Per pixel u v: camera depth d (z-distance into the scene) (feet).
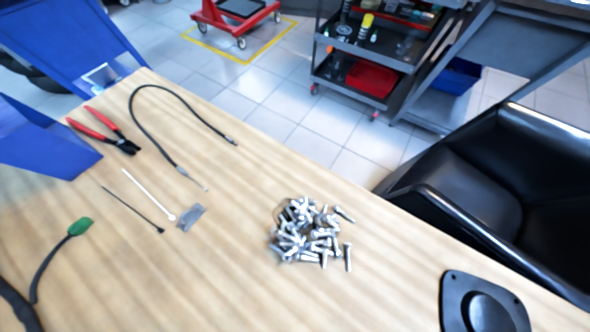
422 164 2.810
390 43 3.892
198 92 5.464
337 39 3.815
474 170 2.645
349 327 0.749
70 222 0.947
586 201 1.968
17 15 2.448
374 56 3.551
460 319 0.746
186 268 0.849
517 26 2.488
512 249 1.383
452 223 1.606
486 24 2.629
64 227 0.935
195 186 1.039
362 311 0.774
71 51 2.999
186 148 1.160
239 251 0.882
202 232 0.923
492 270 0.843
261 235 0.916
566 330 0.744
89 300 0.793
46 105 5.224
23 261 0.863
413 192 1.802
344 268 0.848
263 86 5.584
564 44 2.389
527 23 2.422
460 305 0.767
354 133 4.741
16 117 0.818
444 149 2.872
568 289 1.229
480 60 2.964
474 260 0.863
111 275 0.836
